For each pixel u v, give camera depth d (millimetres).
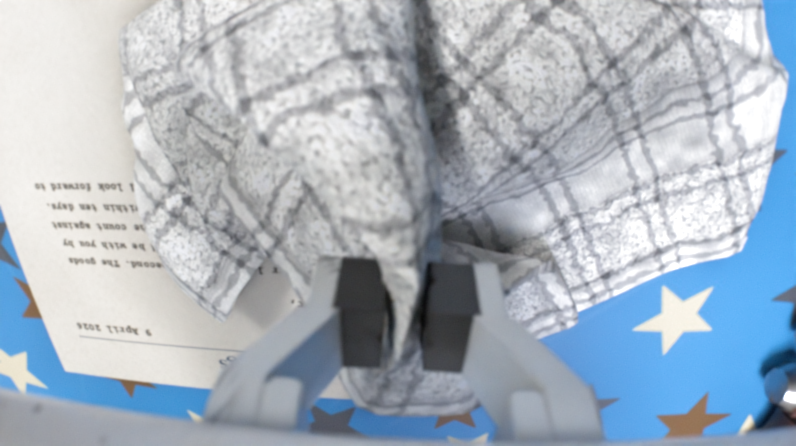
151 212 175
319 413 244
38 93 176
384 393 118
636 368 220
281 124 92
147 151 170
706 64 134
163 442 55
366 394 122
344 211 91
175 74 126
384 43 96
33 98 177
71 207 199
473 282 94
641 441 59
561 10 125
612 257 189
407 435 248
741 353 214
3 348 245
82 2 160
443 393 125
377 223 88
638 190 175
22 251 212
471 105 130
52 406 57
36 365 248
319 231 128
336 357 93
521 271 170
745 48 143
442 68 129
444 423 242
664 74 136
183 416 254
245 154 139
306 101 91
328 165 89
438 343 92
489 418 239
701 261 183
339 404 240
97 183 193
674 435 241
